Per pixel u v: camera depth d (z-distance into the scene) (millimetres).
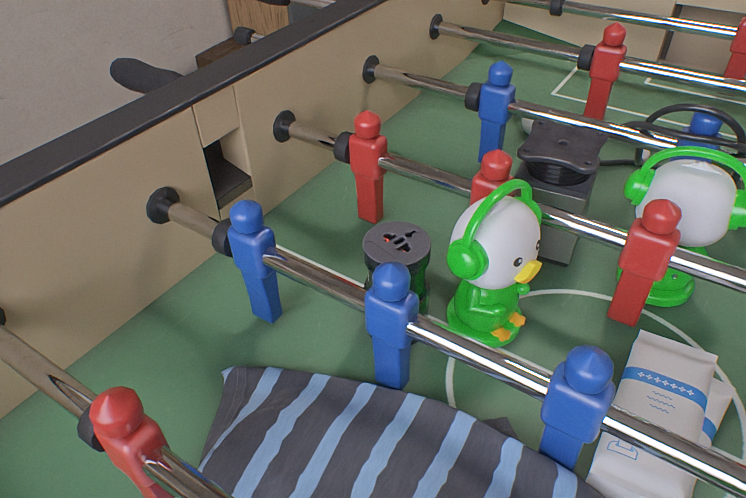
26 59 1602
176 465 286
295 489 348
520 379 321
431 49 754
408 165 486
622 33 613
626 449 336
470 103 583
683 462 284
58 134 1753
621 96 750
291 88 546
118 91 1870
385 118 717
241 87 491
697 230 417
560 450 334
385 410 382
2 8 1510
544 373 321
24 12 1557
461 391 415
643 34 816
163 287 498
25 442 395
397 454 350
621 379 380
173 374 434
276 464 362
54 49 1656
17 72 1595
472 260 376
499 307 416
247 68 489
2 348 347
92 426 300
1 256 368
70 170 385
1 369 397
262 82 511
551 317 466
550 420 319
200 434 395
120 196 427
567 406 304
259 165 547
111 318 462
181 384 427
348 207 586
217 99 473
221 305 487
